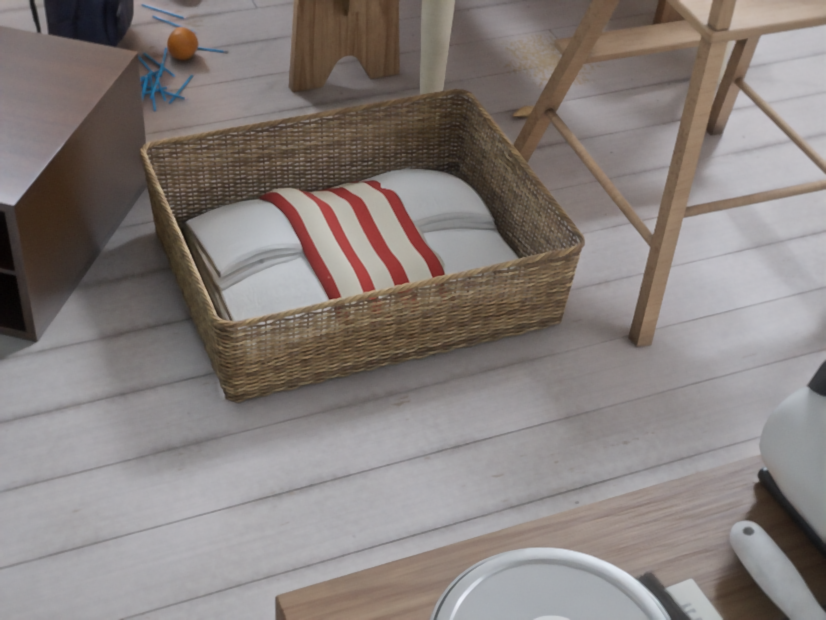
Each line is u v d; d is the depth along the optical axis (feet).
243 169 8.241
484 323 7.535
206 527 6.570
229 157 8.166
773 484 3.586
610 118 9.509
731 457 7.127
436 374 7.465
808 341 7.856
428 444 7.067
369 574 3.337
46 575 6.305
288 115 9.298
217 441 6.995
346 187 8.186
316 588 3.296
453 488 6.850
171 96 9.387
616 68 10.022
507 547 3.426
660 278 7.516
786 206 8.843
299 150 8.322
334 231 7.704
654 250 7.465
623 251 8.387
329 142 8.380
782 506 3.565
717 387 7.520
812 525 3.390
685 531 3.500
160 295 7.822
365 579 3.325
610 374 7.548
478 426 7.186
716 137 9.406
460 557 3.393
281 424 7.112
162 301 7.784
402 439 7.082
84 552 6.416
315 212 7.762
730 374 7.615
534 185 7.890
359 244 7.709
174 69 9.649
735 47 8.715
